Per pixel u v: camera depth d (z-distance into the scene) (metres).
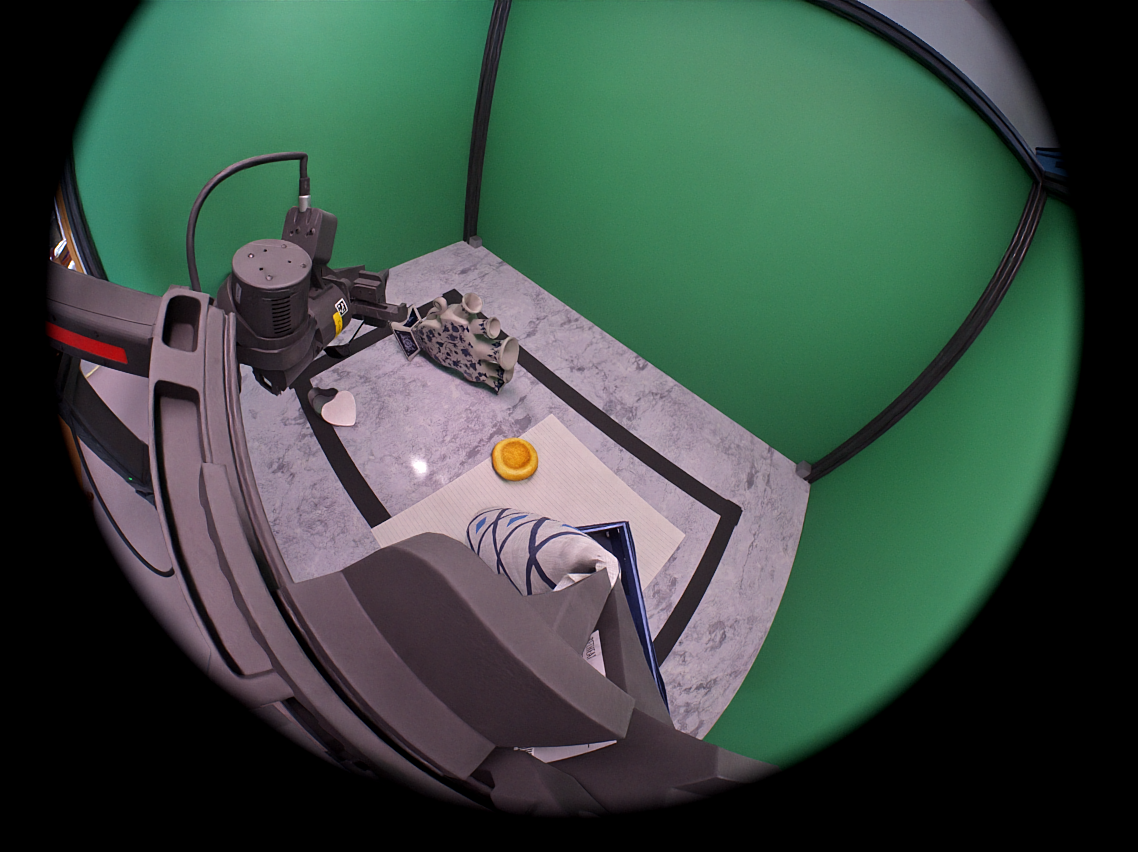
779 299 0.471
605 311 0.734
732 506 0.460
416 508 0.370
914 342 0.312
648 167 0.529
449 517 0.374
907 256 0.291
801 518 0.437
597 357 0.692
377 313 0.269
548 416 0.553
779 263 0.450
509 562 0.140
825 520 0.370
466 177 0.799
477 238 0.906
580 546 0.090
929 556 0.100
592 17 0.443
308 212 0.200
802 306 0.447
